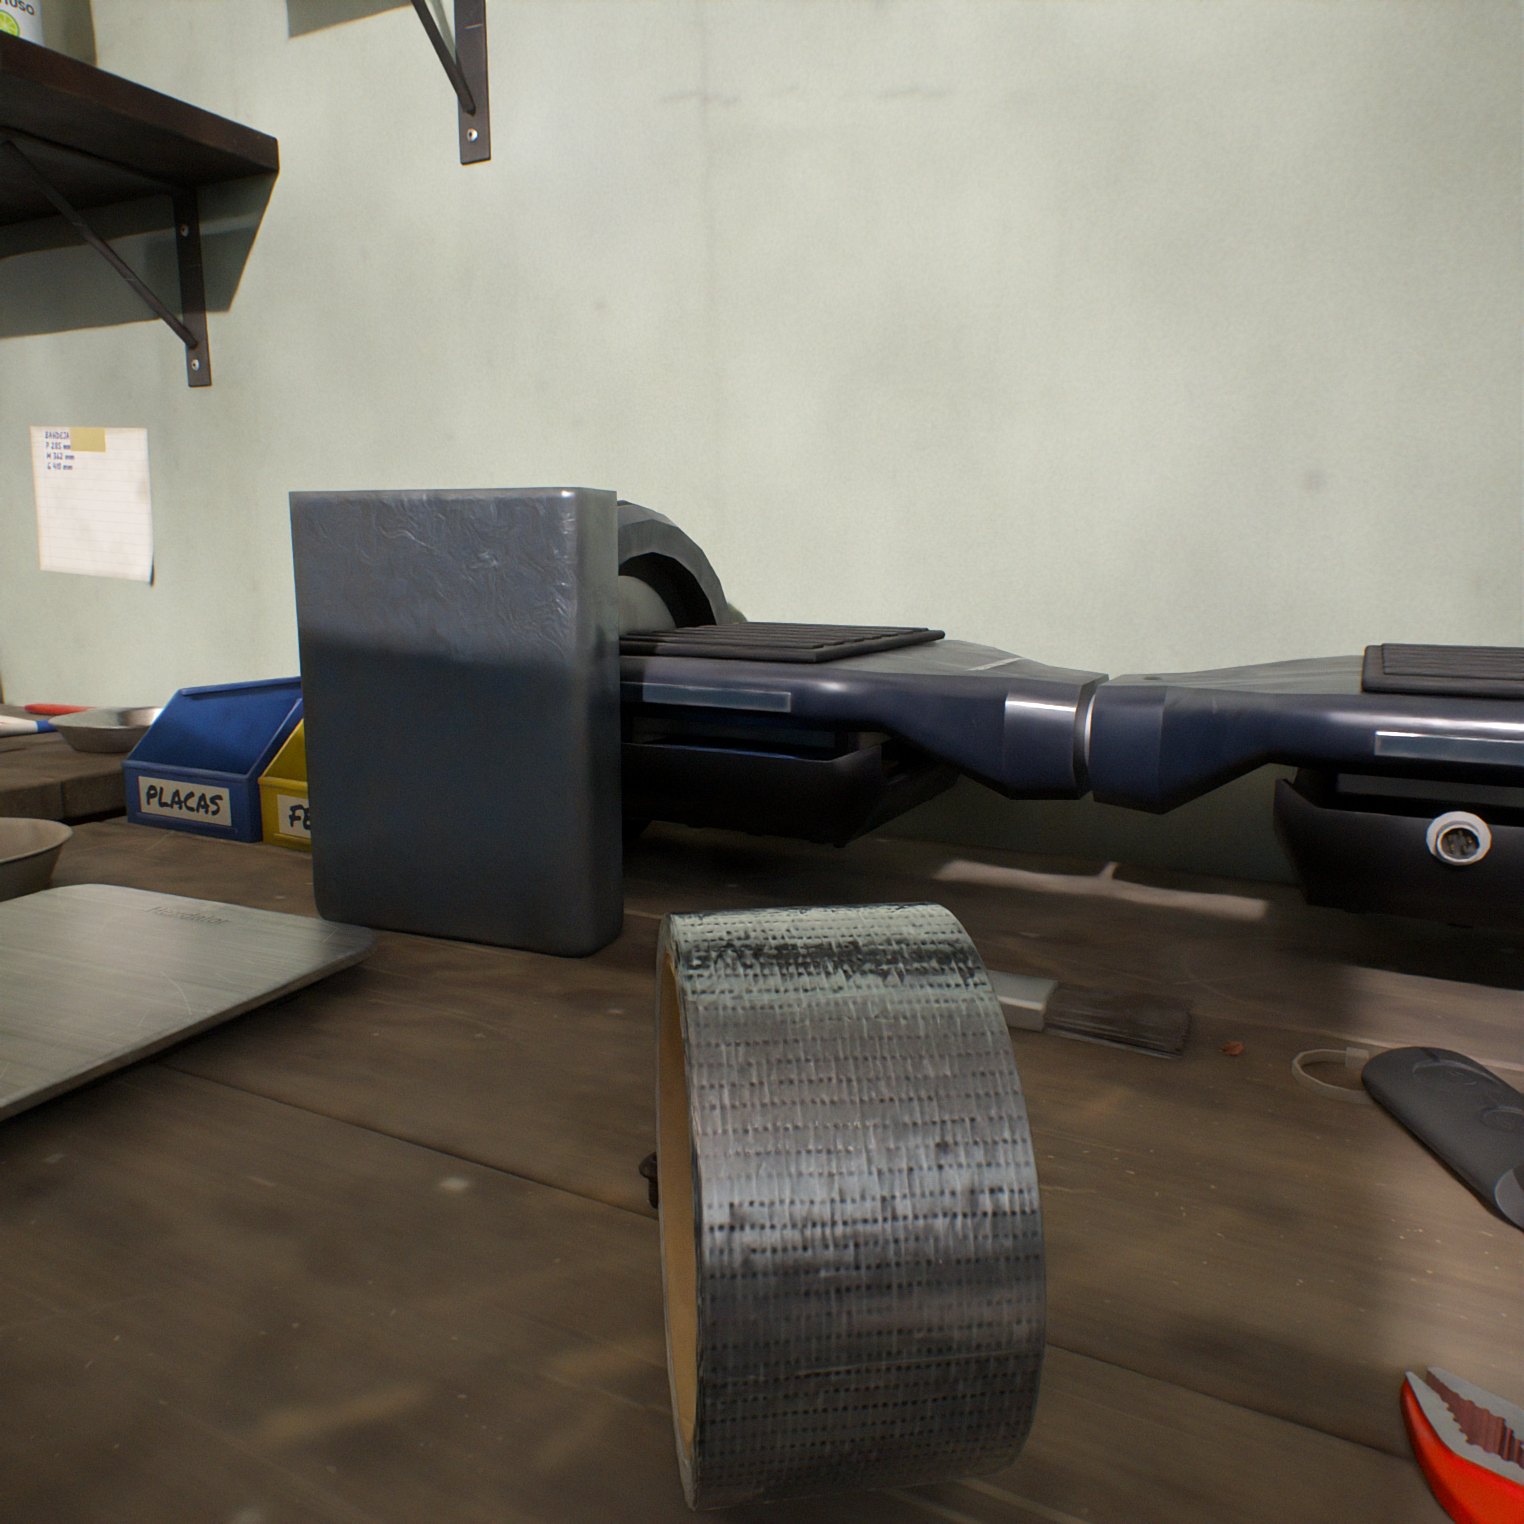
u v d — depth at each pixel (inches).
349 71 30.36
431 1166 11.78
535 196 28.32
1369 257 20.56
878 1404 6.37
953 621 25.06
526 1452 8.05
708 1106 6.38
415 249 30.26
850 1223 6.25
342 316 31.75
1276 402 21.57
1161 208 21.97
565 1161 11.89
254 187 32.52
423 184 29.82
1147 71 21.74
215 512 35.27
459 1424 8.31
